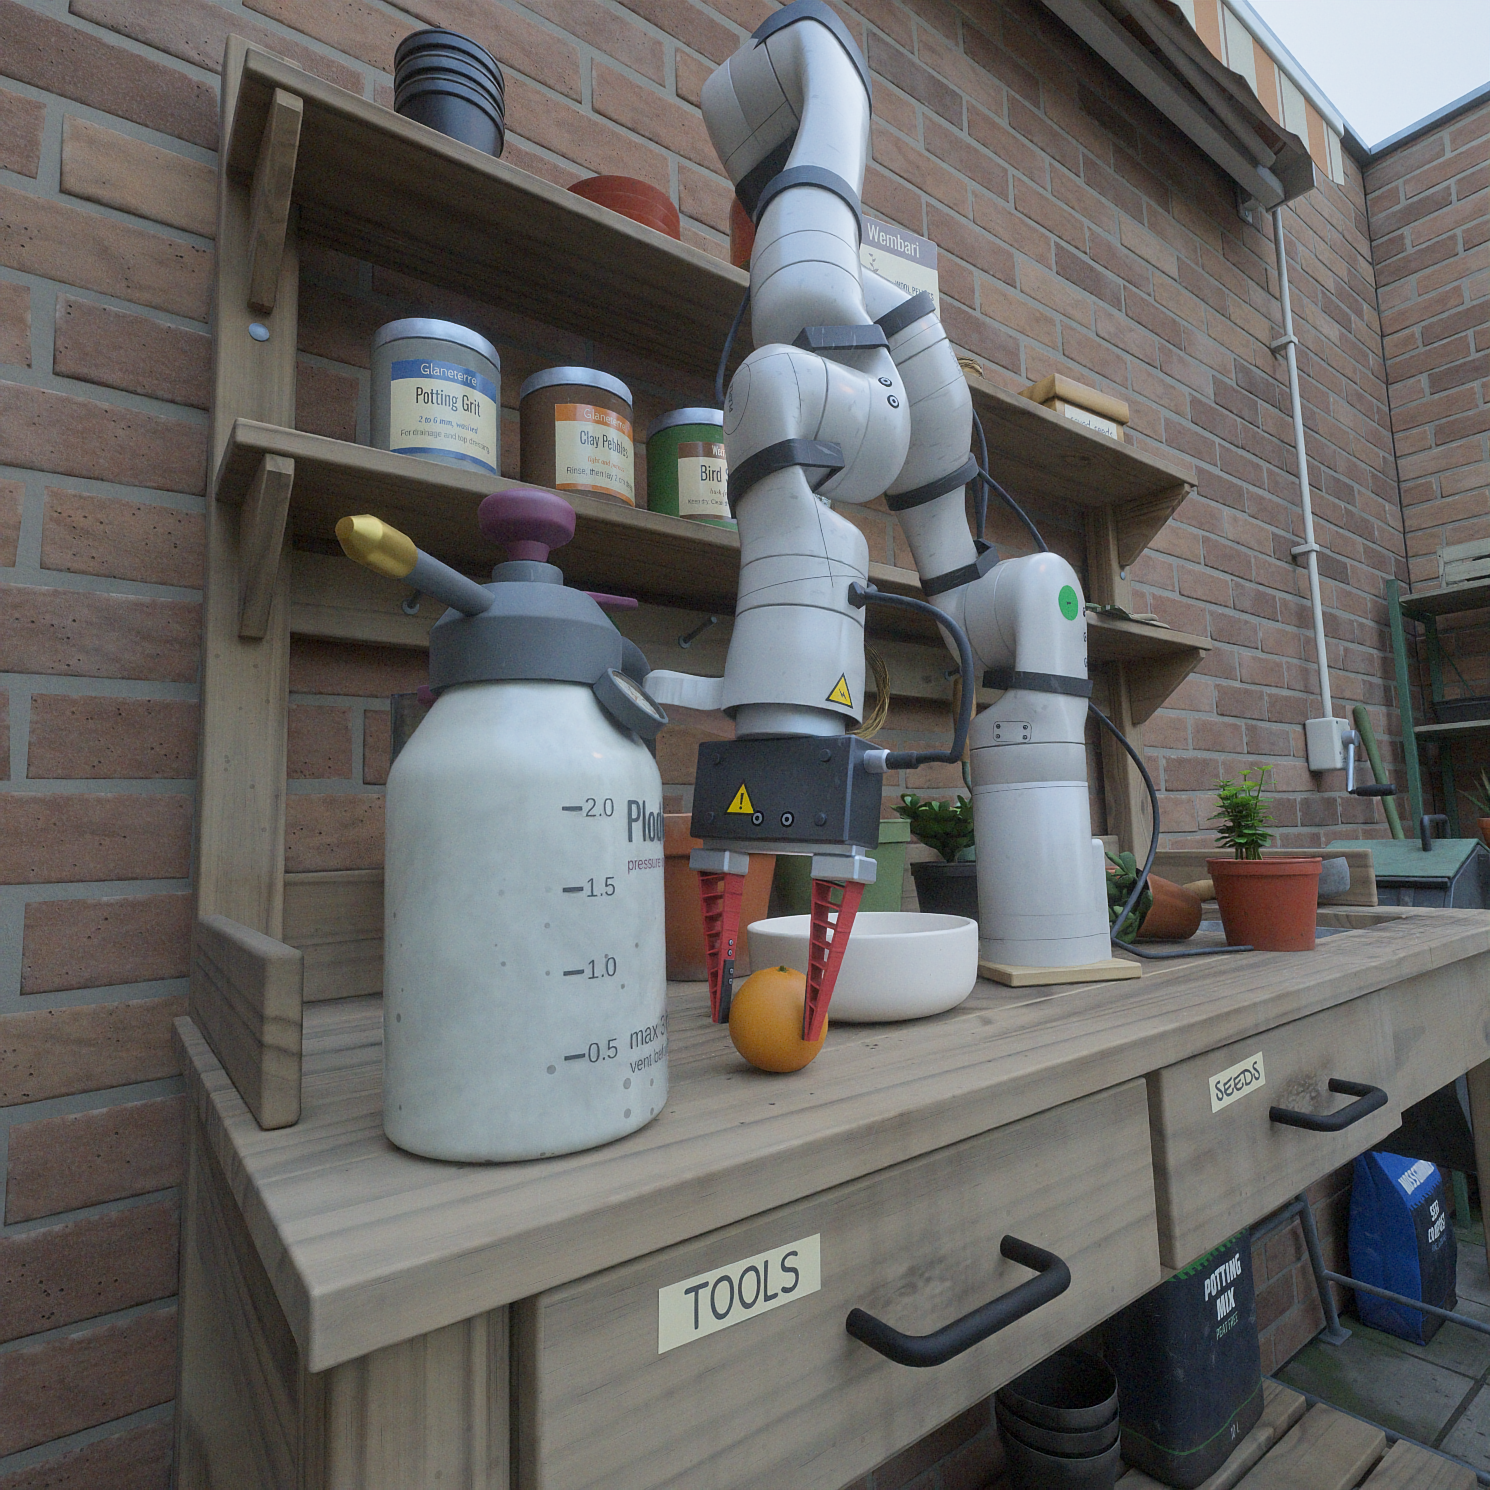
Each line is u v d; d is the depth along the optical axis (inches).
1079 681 27.30
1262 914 30.90
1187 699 64.52
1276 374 81.04
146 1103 25.02
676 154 40.56
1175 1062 20.06
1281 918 30.66
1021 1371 16.26
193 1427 22.95
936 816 36.48
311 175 26.47
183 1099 25.52
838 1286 13.85
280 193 24.65
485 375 27.15
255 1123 15.08
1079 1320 17.40
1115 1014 21.47
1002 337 54.86
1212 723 66.42
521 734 13.46
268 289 26.12
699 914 28.10
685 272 31.58
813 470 18.64
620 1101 13.35
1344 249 96.57
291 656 28.45
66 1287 23.51
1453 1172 83.40
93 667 25.32
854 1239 14.15
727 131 24.05
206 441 27.66
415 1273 9.89
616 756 14.06
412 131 25.31
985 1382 15.62
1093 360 61.31
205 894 24.33
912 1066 17.34
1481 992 37.21
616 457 29.48
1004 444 46.62
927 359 25.38
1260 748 70.89
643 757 14.73
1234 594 70.90
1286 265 85.57
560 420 28.84
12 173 25.43
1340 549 86.27
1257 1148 22.48
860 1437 13.80
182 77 28.34
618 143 38.52
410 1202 11.50
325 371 30.02
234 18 29.45
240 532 25.53
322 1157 13.32
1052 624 27.03
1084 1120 18.18
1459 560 91.52
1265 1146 22.74
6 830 23.79
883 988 20.25
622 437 29.84
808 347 18.83
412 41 27.73
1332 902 46.22
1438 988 34.08
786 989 16.79
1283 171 79.65
